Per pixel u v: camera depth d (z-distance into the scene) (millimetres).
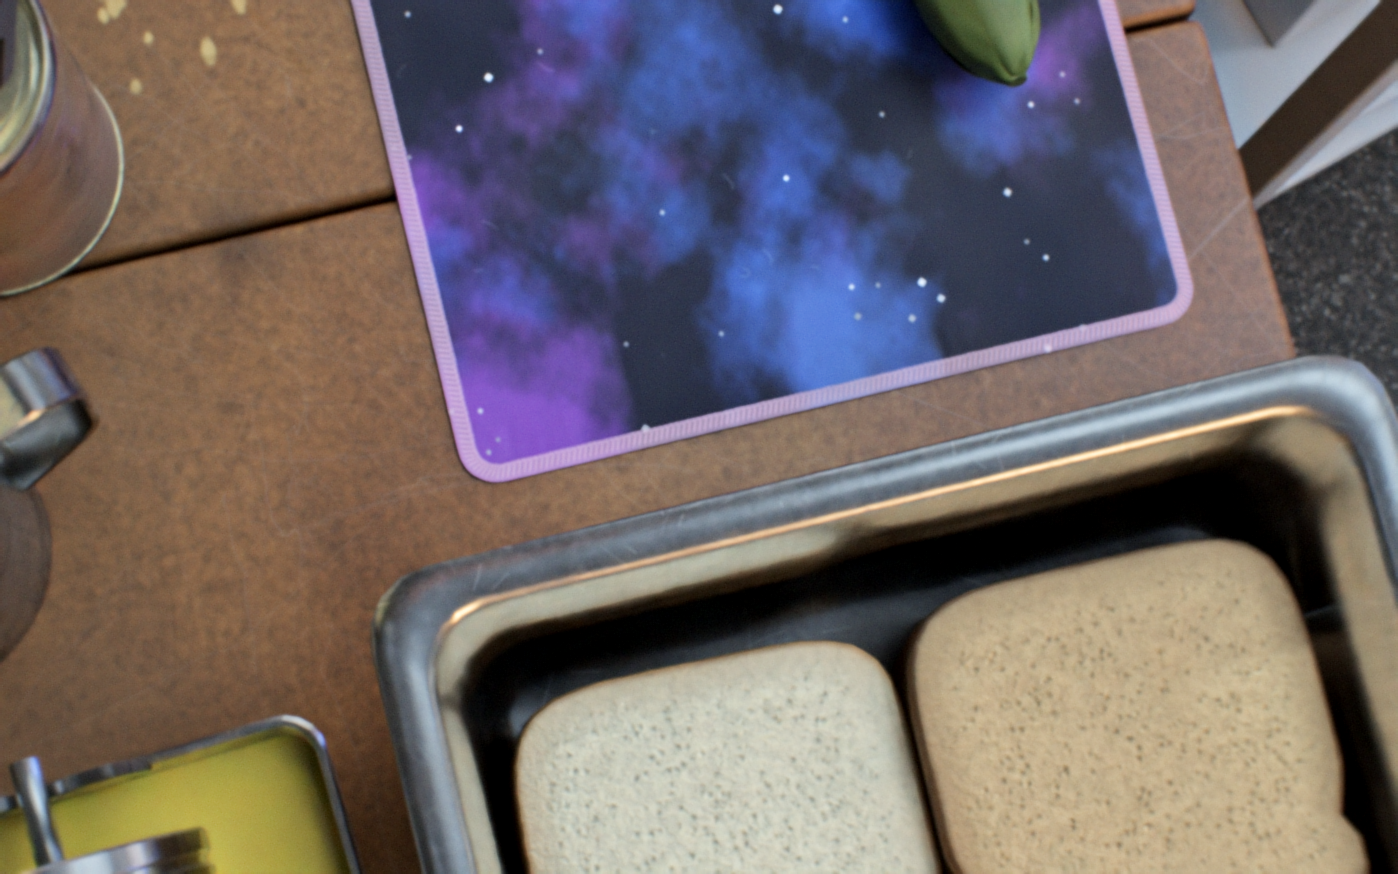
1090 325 812
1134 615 744
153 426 798
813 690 750
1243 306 816
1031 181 818
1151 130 823
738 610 791
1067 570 747
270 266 806
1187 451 728
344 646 791
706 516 700
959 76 822
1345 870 735
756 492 701
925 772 742
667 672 749
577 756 744
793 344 808
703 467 802
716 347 807
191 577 792
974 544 791
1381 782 741
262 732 739
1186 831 736
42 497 793
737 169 815
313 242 808
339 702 788
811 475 703
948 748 737
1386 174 1736
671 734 747
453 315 805
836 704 750
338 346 803
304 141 812
